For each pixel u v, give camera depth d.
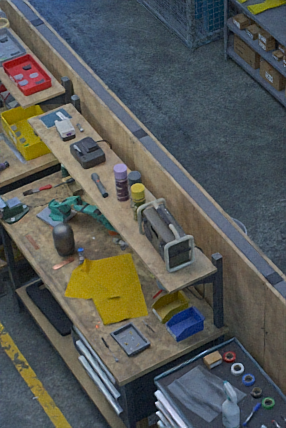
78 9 9.134
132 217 5.509
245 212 7.478
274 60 8.069
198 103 8.283
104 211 5.536
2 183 6.349
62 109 6.078
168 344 5.526
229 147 7.939
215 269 5.272
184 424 5.192
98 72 8.536
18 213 6.131
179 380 5.323
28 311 6.637
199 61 8.646
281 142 7.984
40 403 6.356
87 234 6.053
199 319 5.584
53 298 6.610
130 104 8.266
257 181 7.693
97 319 5.633
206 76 8.514
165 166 5.626
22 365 6.547
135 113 8.193
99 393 6.169
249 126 8.104
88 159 5.724
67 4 9.185
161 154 5.689
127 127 5.836
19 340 6.680
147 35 8.882
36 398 6.381
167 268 5.219
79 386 6.447
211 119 8.154
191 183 5.540
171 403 5.243
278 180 7.703
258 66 8.416
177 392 5.274
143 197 5.384
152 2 9.204
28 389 6.425
